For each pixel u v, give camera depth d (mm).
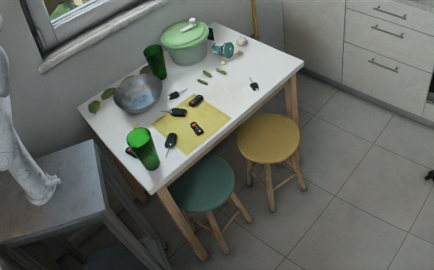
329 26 2237
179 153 1124
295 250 1503
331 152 2051
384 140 2131
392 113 2334
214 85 1441
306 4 2265
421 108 2107
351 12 2087
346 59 2283
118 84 1410
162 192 1069
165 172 1048
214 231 1358
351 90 2476
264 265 1423
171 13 1625
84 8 1272
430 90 2000
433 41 1854
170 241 1477
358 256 1477
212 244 1496
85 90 1299
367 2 1989
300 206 1727
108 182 1071
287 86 1641
